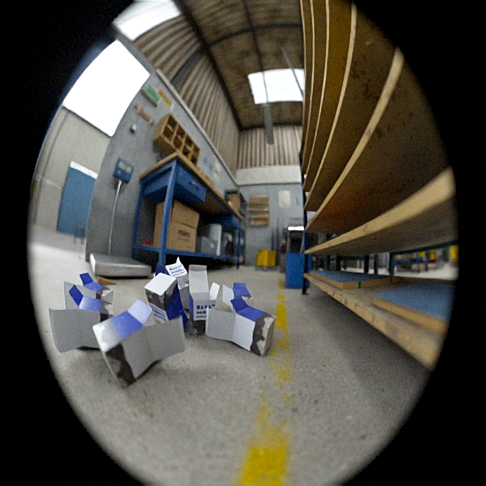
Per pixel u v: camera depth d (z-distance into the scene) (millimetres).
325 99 244
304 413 91
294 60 1677
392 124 53
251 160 4215
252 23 914
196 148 1866
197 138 2037
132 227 1034
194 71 1497
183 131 1481
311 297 701
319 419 72
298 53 1446
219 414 101
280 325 393
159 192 1040
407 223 64
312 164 580
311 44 169
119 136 670
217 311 285
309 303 597
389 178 148
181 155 872
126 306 297
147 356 135
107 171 640
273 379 173
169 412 79
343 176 239
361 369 116
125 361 90
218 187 3017
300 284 984
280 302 642
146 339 143
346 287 295
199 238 1498
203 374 174
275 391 145
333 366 165
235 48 1606
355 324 289
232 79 2549
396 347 87
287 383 159
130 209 992
